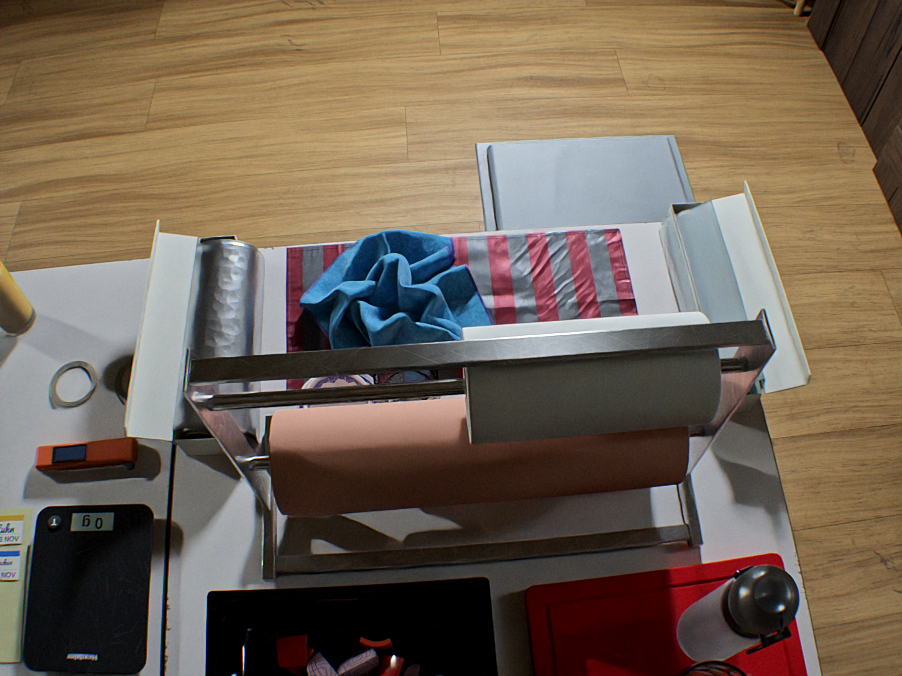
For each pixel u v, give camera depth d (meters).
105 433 1.044
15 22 2.674
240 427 1.009
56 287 1.166
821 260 2.074
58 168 2.278
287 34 2.552
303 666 0.880
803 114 2.356
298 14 2.606
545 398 0.703
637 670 0.868
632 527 0.976
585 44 2.507
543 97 2.380
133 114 2.382
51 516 0.965
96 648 0.881
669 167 1.556
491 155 1.575
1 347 1.113
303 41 2.531
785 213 2.155
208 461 1.024
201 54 2.516
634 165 1.559
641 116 2.340
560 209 1.503
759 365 0.725
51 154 2.309
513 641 0.908
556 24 2.559
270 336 1.118
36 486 1.004
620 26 2.557
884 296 2.015
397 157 2.261
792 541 0.959
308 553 0.963
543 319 1.126
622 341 0.699
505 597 0.935
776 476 1.004
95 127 2.360
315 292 1.142
